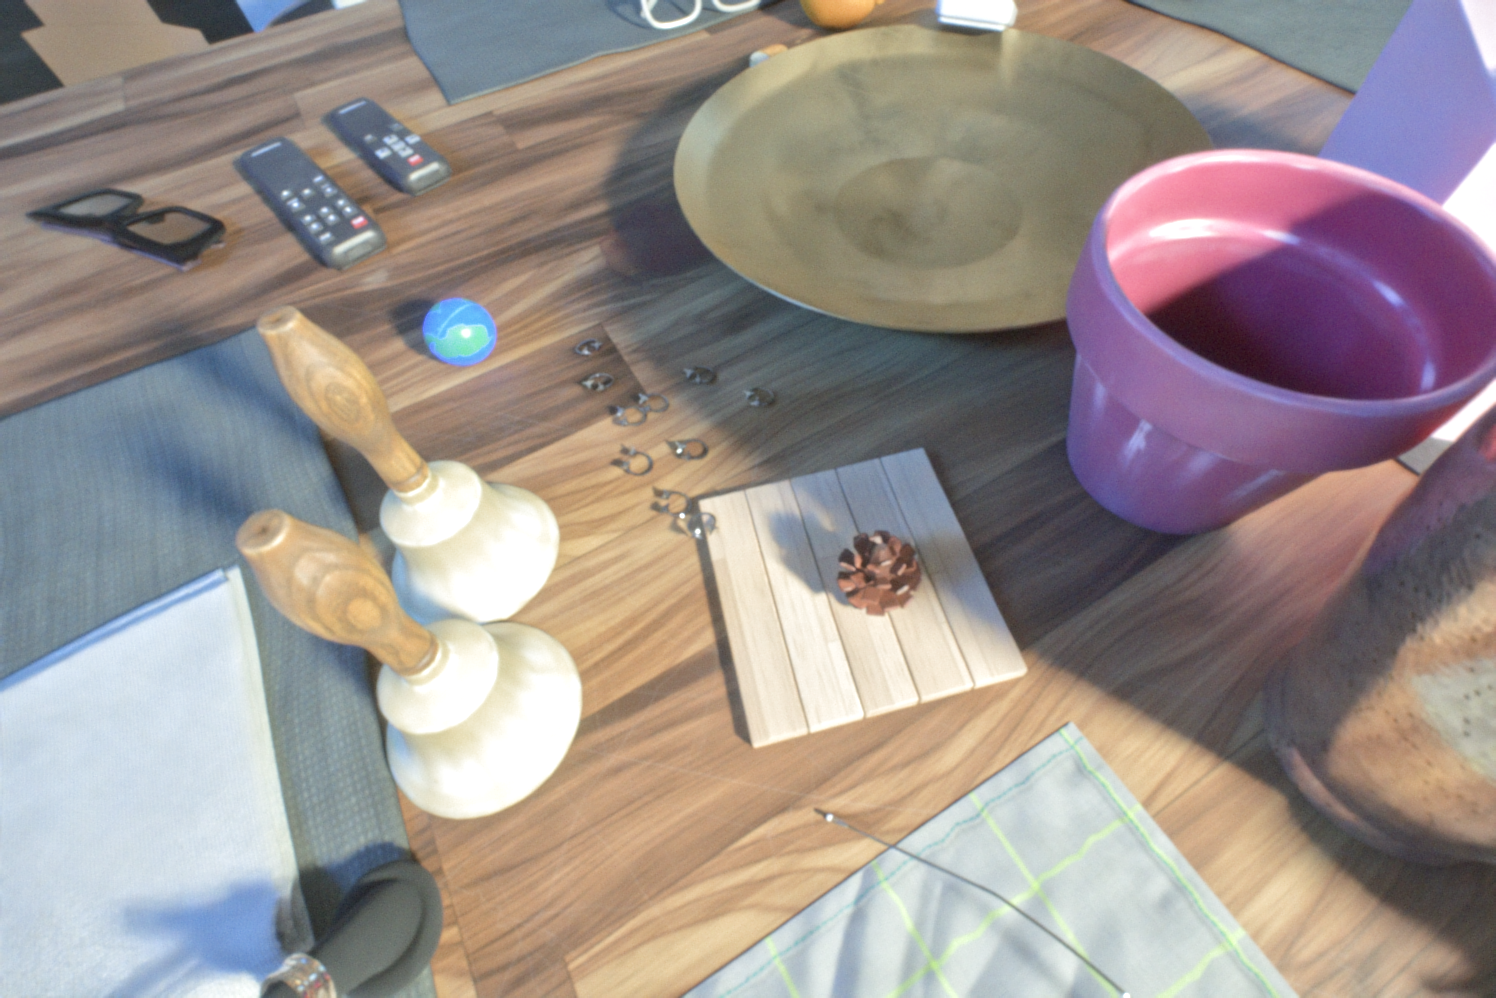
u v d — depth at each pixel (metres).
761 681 0.301
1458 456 0.182
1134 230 0.313
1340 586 0.232
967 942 0.249
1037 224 0.461
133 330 0.472
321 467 0.387
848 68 0.539
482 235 0.507
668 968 0.251
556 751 0.290
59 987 0.255
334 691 0.314
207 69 0.692
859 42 0.540
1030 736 0.287
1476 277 0.253
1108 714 0.290
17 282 0.512
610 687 0.311
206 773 0.293
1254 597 0.314
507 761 0.279
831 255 0.453
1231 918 0.247
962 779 0.280
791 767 0.287
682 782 0.286
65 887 0.273
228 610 0.337
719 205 0.454
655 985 0.248
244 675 0.317
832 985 0.244
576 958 0.254
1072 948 0.221
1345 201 0.289
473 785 0.276
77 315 0.485
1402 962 0.238
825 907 0.257
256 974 0.244
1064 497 0.350
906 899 0.257
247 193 0.559
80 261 0.522
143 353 0.458
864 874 0.263
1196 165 0.294
